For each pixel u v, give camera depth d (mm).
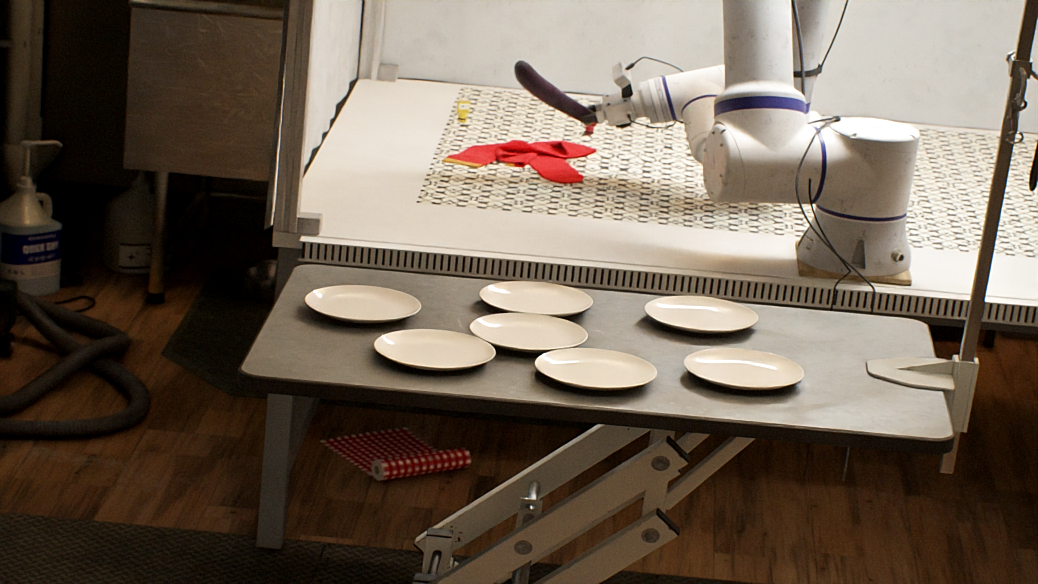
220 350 6076
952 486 5634
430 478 5447
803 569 5143
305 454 5521
